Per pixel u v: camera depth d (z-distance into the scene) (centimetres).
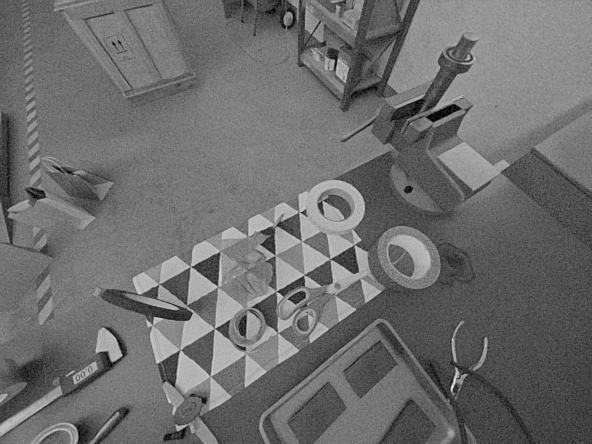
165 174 151.1
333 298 38.5
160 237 131.0
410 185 46.2
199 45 222.4
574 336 36.8
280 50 221.9
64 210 119.9
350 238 43.6
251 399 32.1
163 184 147.5
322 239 43.3
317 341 35.7
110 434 29.9
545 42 99.8
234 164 156.4
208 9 256.8
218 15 250.9
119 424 30.4
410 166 45.6
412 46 153.7
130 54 152.2
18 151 156.8
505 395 33.0
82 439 29.5
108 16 132.4
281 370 33.8
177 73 176.8
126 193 143.6
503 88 121.0
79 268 121.6
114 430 30.1
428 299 39.0
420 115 38.3
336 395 31.6
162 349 34.5
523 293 39.8
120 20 135.5
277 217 45.1
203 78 198.7
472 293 39.6
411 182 46.5
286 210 45.8
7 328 107.5
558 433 31.1
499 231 45.3
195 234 132.4
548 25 96.7
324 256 41.8
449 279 40.6
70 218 123.9
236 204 142.2
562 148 50.3
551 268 42.1
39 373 32.6
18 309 111.5
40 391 31.7
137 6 134.5
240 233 43.4
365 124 51.3
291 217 45.3
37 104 178.9
